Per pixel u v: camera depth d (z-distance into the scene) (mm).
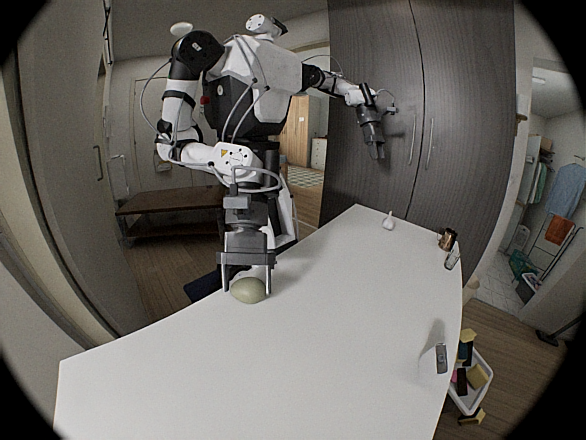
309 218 2314
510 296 615
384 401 141
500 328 434
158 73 1723
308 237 605
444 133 565
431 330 249
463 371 288
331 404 160
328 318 328
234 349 258
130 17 445
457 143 530
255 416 141
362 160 925
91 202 545
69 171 289
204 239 1809
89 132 529
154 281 1195
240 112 427
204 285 1247
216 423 115
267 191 353
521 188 929
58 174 204
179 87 328
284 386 198
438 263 448
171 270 1346
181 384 168
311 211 2502
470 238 576
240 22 1251
